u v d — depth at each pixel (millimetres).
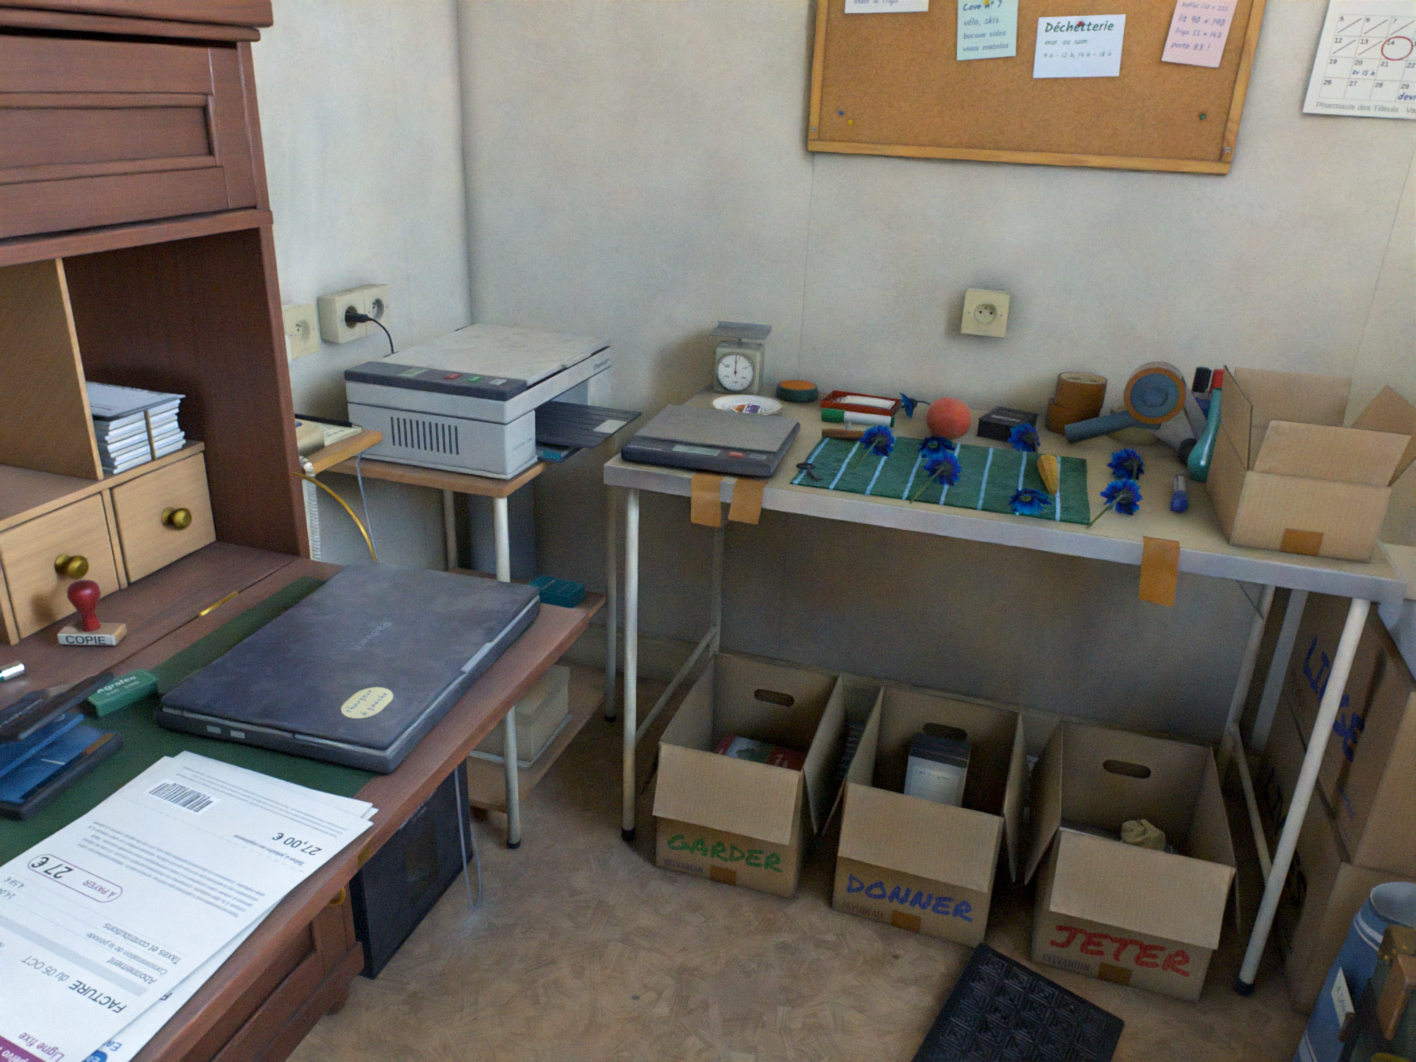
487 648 1094
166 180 1071
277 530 1361
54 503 1152
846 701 2451
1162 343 1982
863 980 1742
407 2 2018
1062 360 2048
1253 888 1980
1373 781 1553
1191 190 1878
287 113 1760
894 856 1768
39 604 1153
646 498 2442
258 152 1187
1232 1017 1699
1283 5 1742
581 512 2510
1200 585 2119
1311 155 1803
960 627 2312
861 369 2177
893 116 1973
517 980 1716
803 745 2181
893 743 2114
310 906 803
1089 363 2035
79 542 1190
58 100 942
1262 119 1807
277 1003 1466
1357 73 1736
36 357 1169
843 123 2005
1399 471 1419
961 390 2129
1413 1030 1100
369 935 1670
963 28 1884
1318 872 1694
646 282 2256
